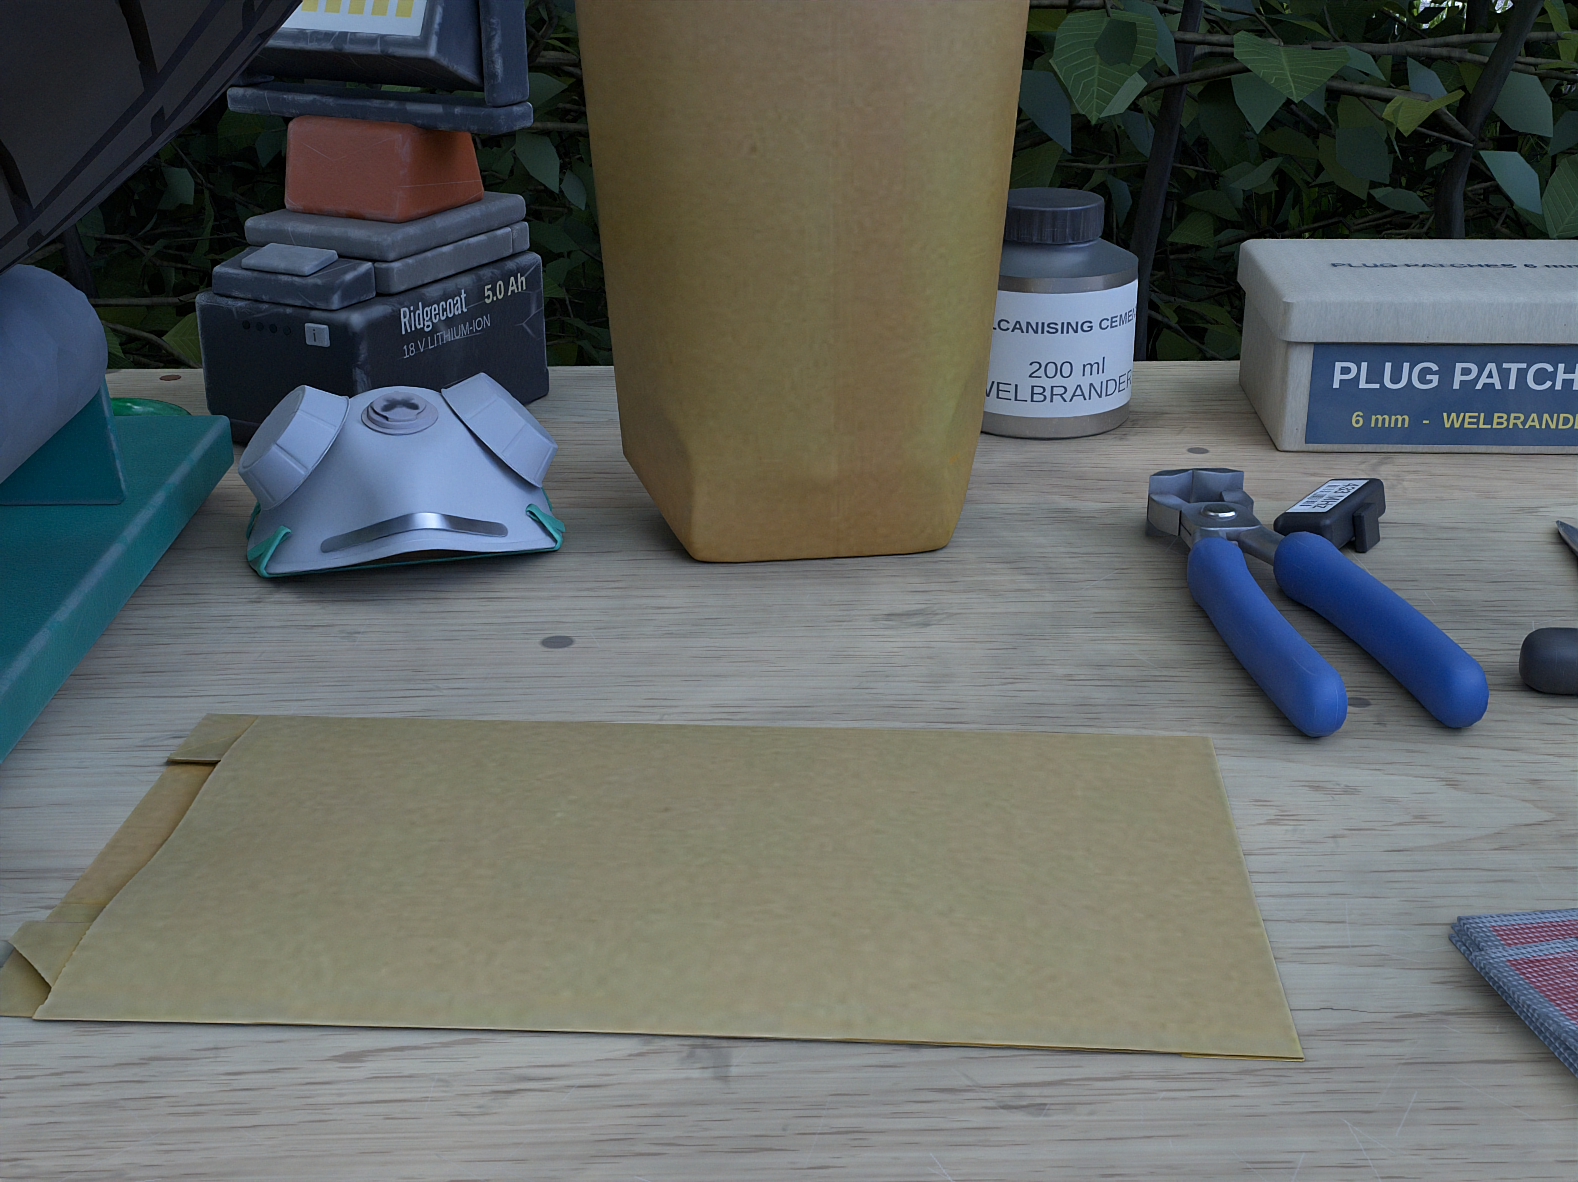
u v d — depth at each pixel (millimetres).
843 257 653
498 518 670
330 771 528
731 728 558
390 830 496
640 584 666
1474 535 707
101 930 453
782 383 662
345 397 683
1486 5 1973
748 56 632
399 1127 396
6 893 481
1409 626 579
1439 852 497
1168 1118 398
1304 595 636
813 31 632
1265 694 583
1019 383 804
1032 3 1176
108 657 611
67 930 454
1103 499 744
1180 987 438
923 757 538
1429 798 523
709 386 663
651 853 483
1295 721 554
